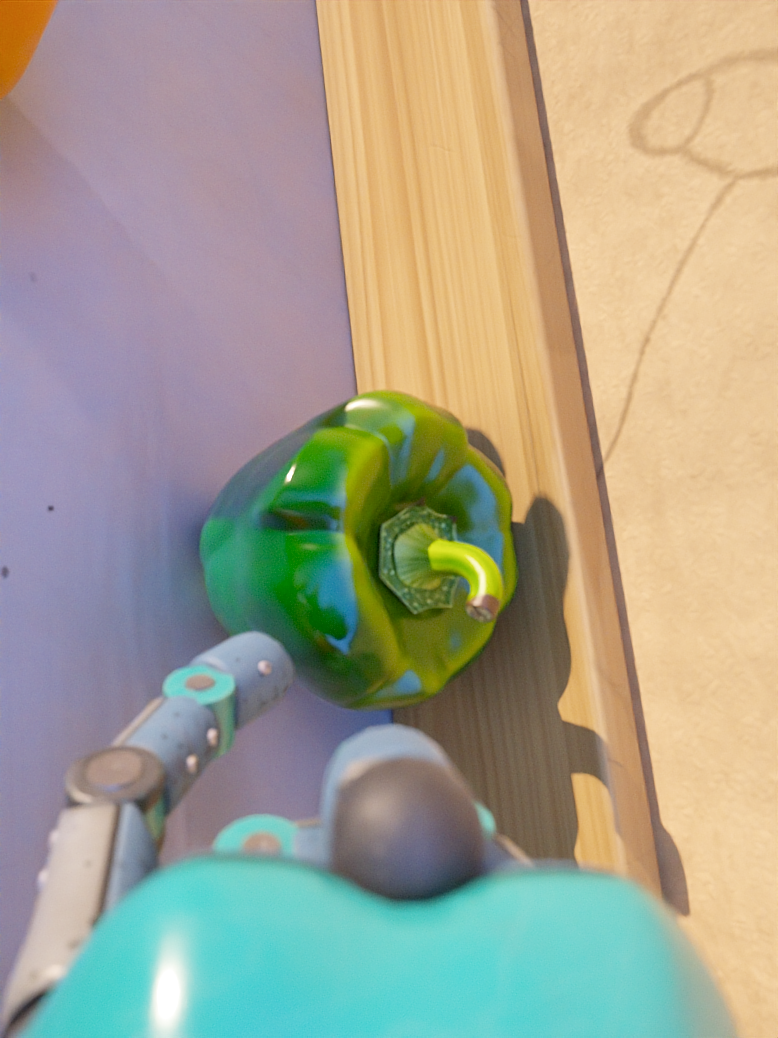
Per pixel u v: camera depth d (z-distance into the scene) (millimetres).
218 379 282
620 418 240
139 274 271
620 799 217
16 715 220
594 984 61
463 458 214
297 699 274
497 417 252
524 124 256
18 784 217
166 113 292
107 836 110
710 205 217
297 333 307
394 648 194
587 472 238
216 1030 57
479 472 217
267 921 63
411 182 291
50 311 250
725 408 213
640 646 233
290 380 301
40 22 212
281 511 189
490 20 259
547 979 61
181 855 240
